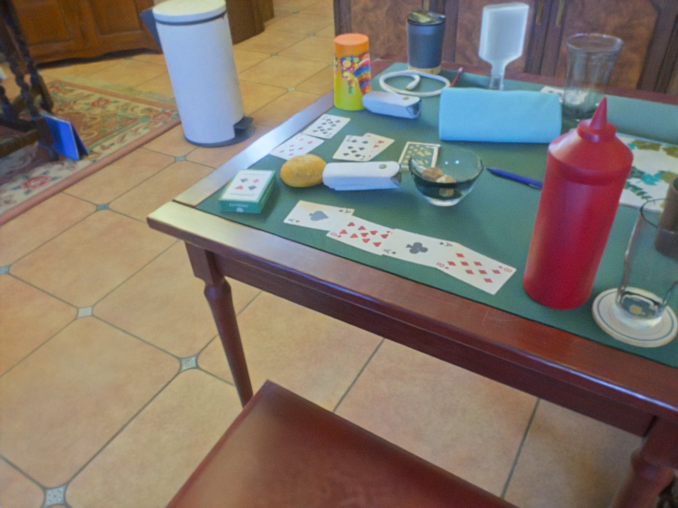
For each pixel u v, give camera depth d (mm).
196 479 767
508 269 683
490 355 672
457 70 1221
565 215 549
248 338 1604
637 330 590
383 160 915
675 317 602
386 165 819
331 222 780
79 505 1225
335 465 764
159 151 2565
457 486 738
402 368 1492
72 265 1914
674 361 560
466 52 2458
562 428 1325
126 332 1647
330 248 734
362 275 686
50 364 1558
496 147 934
